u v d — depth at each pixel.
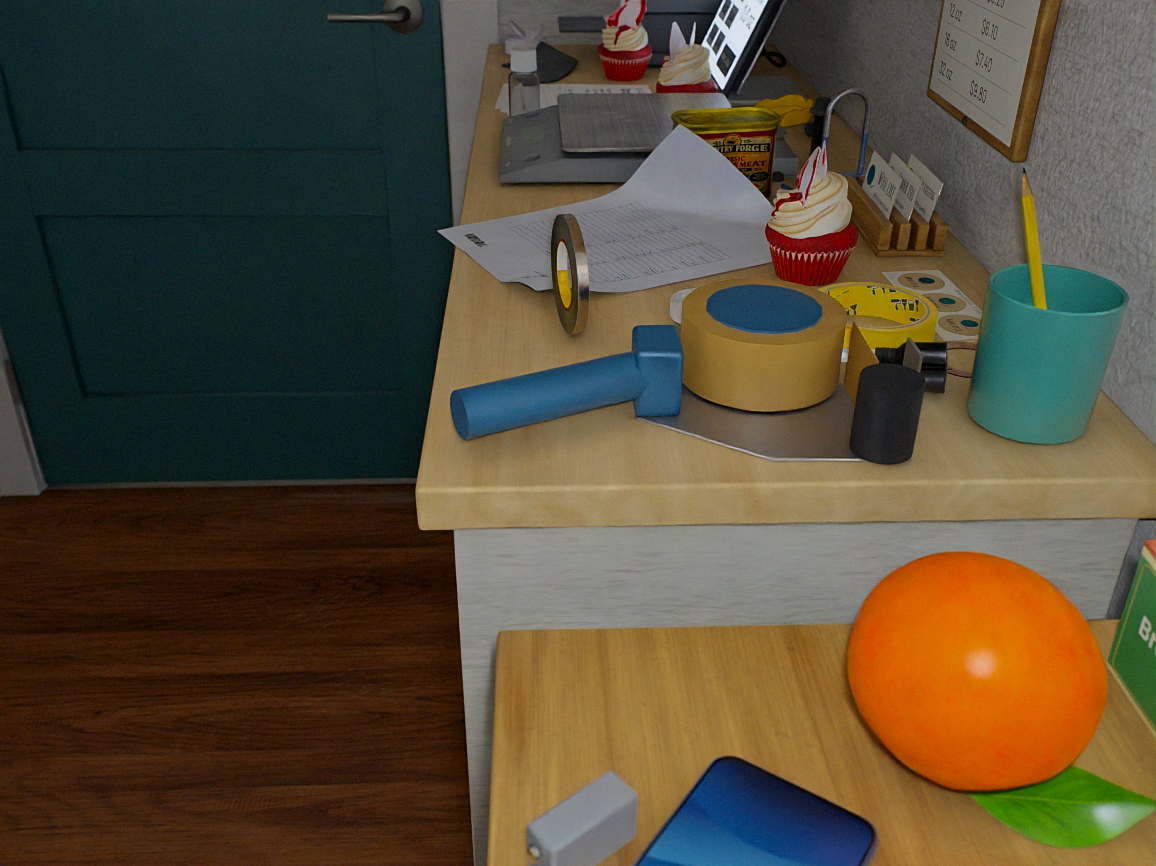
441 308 2.098
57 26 1.837
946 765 0.426
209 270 2.059
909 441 0.656
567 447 0.682
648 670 0.538
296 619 1.917
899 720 0.429
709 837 0.442
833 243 0.876
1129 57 0.722
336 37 1.861
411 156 1.950
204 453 2.238
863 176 1.068
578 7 1.835
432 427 0.702
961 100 0.965
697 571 0.690
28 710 1.728
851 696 0.524
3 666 1.813
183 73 1.881
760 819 0.451
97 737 1.679
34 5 1.820
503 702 0.518
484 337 0.818
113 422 2.195
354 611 1.936
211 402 2.181
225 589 1.987
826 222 0.871
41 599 1.962
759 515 0.658
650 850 0.436
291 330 2.126
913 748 0.431
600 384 0.682
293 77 1.890
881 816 0.463
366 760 1.640
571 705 0.517
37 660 1.826
